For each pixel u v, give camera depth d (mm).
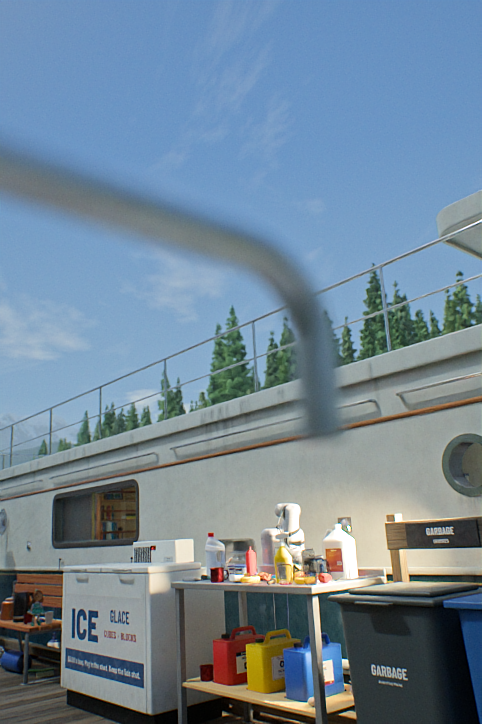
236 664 3590
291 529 3568
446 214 3917
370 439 4070
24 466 8233
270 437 4793
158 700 3820
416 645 2501
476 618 2324
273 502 4674
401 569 3216
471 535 2923
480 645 2303
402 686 2532
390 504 3886
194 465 5483
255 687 3376
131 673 3988
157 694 3825
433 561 3611
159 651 3900
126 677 4025
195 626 4108
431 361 3750
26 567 7847
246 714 3947
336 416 297
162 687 3857
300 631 4304
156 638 3908
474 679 2314
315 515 4342
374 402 4073
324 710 2899
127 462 6352
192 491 5455
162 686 3858
